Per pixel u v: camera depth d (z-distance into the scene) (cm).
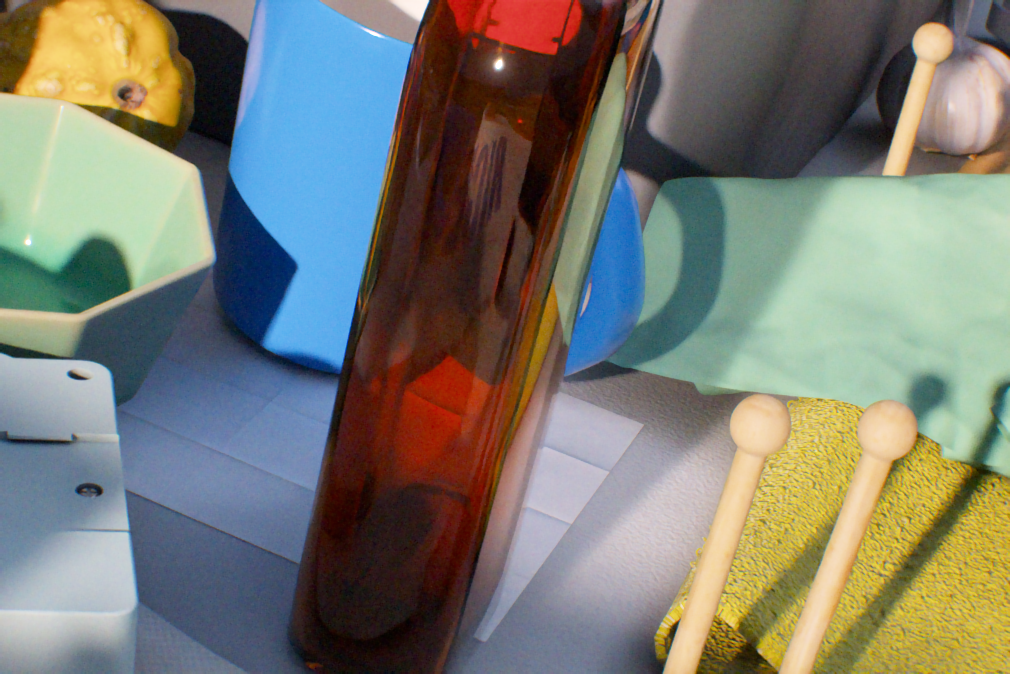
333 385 64.3
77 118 63.7
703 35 67.1
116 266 63.1
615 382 68.0
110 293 63.2
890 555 60.2
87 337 54.7
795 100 73.8
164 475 58.5
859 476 47.3
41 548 45.6
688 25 66.9
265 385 63.5
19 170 64.0
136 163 62.8
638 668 55.9
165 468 58.8
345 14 65.9
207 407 61.8
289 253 62.2
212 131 76.0
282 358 64.9
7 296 62.7
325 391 63.9
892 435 46.4
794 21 68.1
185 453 59.6
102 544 46.0
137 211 62.8
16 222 64.3
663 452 65.1
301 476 59.9
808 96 76.1
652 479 63.7
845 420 63.2
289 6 59.0
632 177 70.2
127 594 44.5
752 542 57.1
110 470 49.1
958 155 87.5
